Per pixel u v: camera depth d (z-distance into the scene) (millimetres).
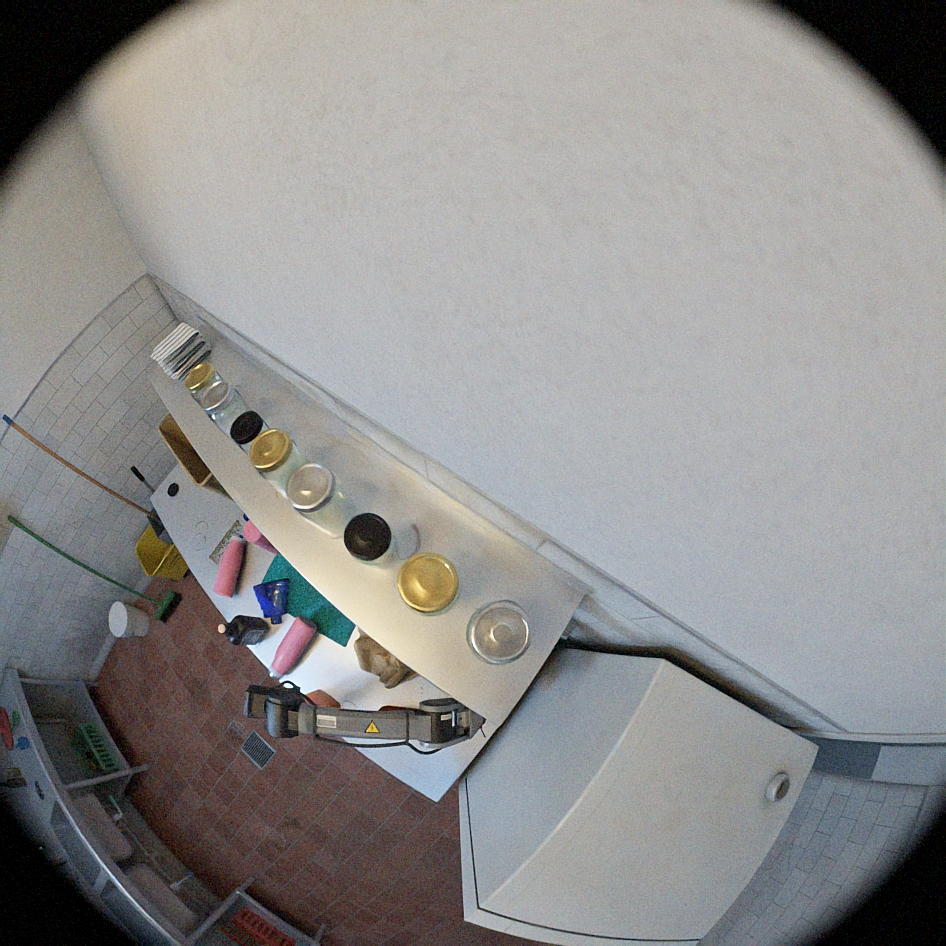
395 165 127
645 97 51
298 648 776
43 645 683
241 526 972
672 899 193
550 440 258
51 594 772
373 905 831
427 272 189
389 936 688
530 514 390
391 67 70
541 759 495
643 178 81
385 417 428
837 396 87
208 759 1148
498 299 178
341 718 421
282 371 557
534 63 55
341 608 446
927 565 71
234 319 511
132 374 981
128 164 197
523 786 460
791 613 202
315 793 1195
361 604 452
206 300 539
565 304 155
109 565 1200
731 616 275
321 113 103
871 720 181
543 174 101
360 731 420
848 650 166
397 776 689
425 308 219
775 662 276
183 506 977
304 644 790
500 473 356
